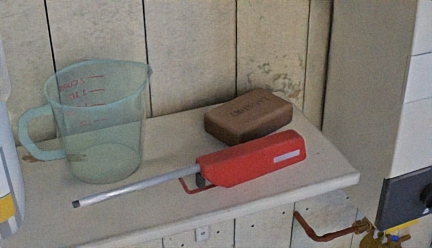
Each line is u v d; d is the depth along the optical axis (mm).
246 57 761
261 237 948
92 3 655
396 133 677
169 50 719
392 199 729
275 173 651
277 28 754
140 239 585
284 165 654
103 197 565
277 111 706
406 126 672
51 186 644
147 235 586
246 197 619
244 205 611
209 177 608
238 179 630
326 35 786
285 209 933
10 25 635
